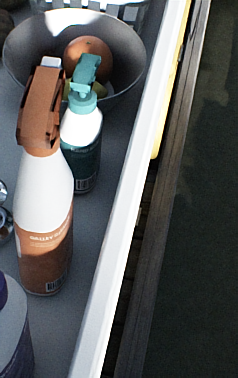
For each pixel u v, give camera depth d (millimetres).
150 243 1704
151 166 1967
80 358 481
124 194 589
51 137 495
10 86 859
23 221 541
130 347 1504
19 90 856
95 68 631
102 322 502
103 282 526
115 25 851
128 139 812
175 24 769
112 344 1569
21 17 962
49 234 550
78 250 695
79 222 720
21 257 595
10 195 738
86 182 723
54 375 601
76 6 985
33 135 461
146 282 1624
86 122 658
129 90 786
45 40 860
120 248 550
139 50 823
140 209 1844
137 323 1546
